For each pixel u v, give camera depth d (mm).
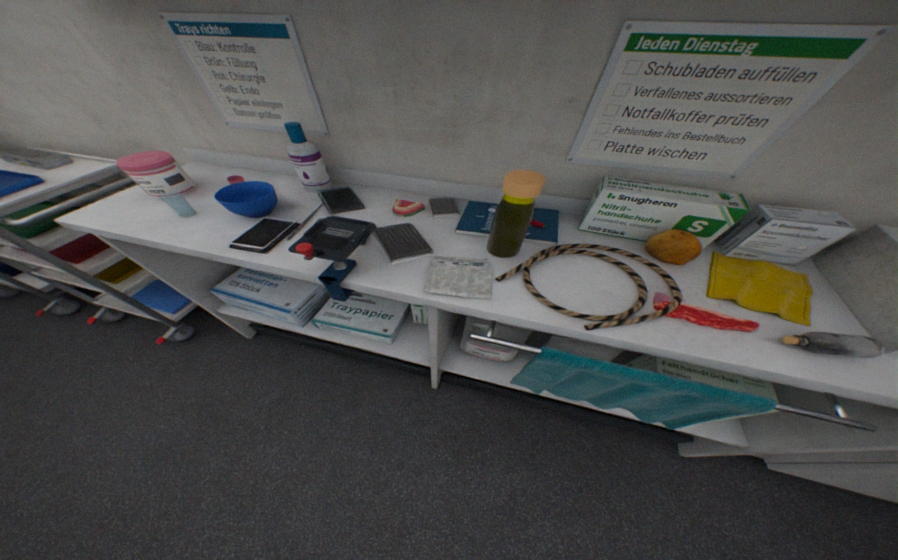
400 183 772
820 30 380
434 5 465
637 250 610
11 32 723
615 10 417
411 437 1075
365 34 524
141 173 698
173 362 1292
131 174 701
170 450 1045
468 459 1025
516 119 575
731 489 963
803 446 685
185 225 675
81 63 744
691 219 557
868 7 358
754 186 560
